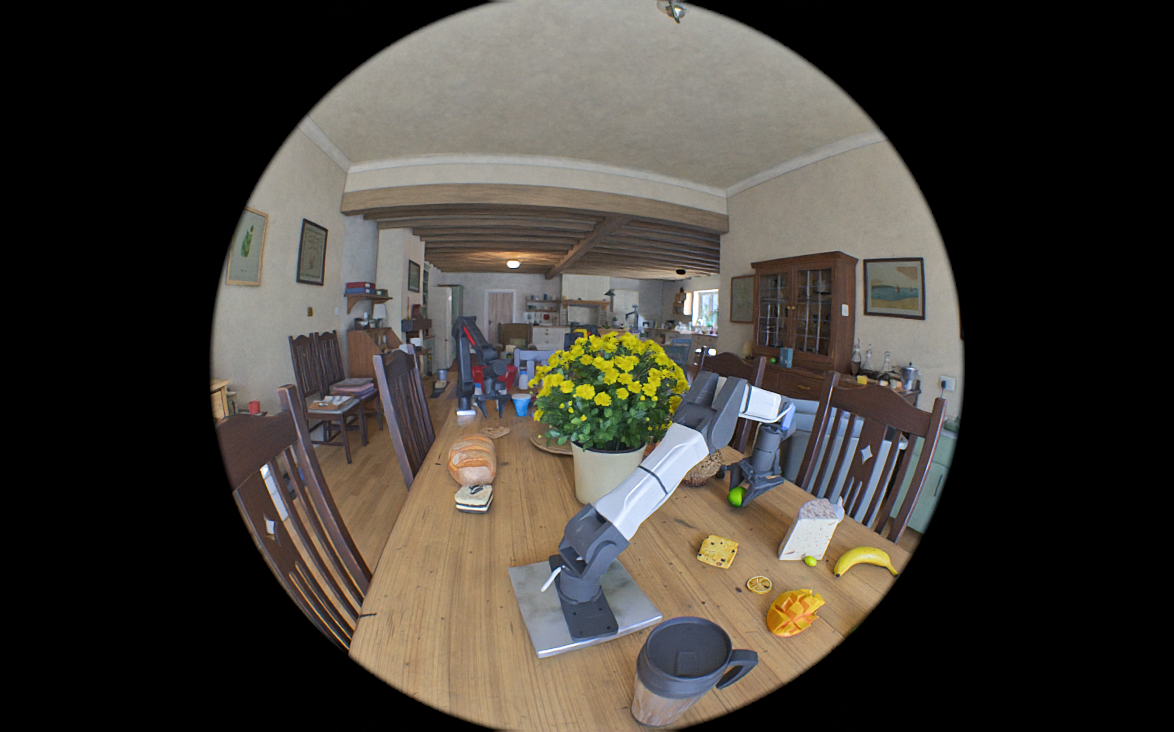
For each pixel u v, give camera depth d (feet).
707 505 2.490
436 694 0.762
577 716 0.767
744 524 2.170
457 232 15.293
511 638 1.205
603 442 2.251
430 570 1.608
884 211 5.555
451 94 6.012
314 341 8.251
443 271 29.143
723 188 12.023
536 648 1.114
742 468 2.337
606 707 0.819
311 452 1.515
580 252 19.487
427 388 14.870
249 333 4.850
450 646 1.081
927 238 4.367
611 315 36.893
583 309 36.028
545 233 16.386
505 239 17.501
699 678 0.569
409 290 15.007
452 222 13.637
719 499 2.571
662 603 1.473
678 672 0.613
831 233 7.608
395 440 3.066
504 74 5.511
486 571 1.687
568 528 1.500
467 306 33.025
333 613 1.124
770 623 1.164
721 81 5.300
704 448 1.643
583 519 1.500
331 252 8.848
